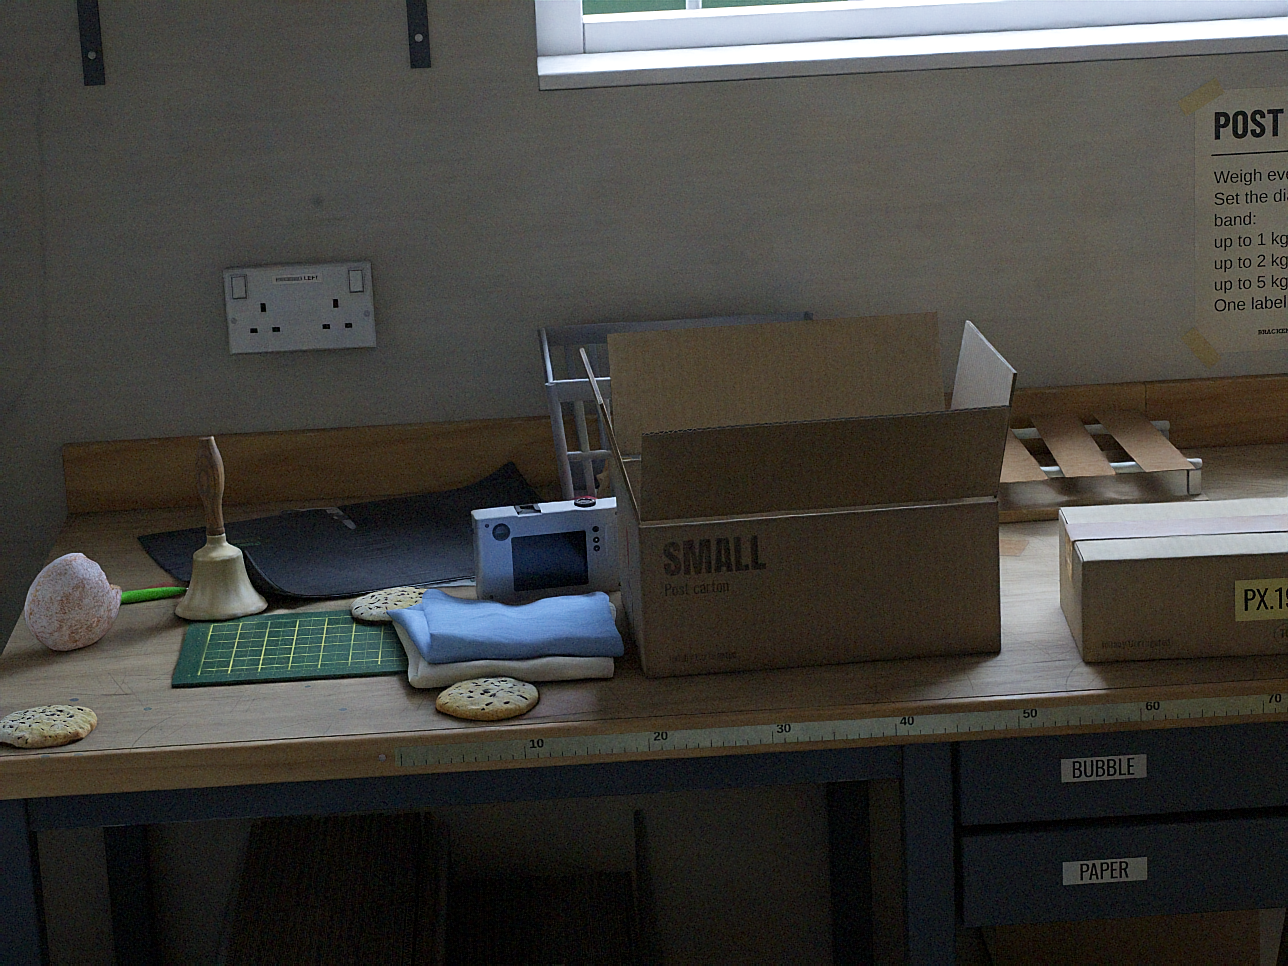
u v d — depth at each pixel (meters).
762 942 3.409
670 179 3.190
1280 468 3.181
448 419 3.243
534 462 3.239
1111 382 3.267
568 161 3.180
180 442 3.216
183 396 3.223
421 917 2.973
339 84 3.149
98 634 2.795
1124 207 3.220
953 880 2.625
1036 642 2.689
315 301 3.174
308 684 2.672
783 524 2.620
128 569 3.027
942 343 3.248
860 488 2.606
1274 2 3.305
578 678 2.643
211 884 3.360
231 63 3.138
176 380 3.218
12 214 3.166
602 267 3.210
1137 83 3.188
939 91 3.180
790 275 3.222
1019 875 2.626
